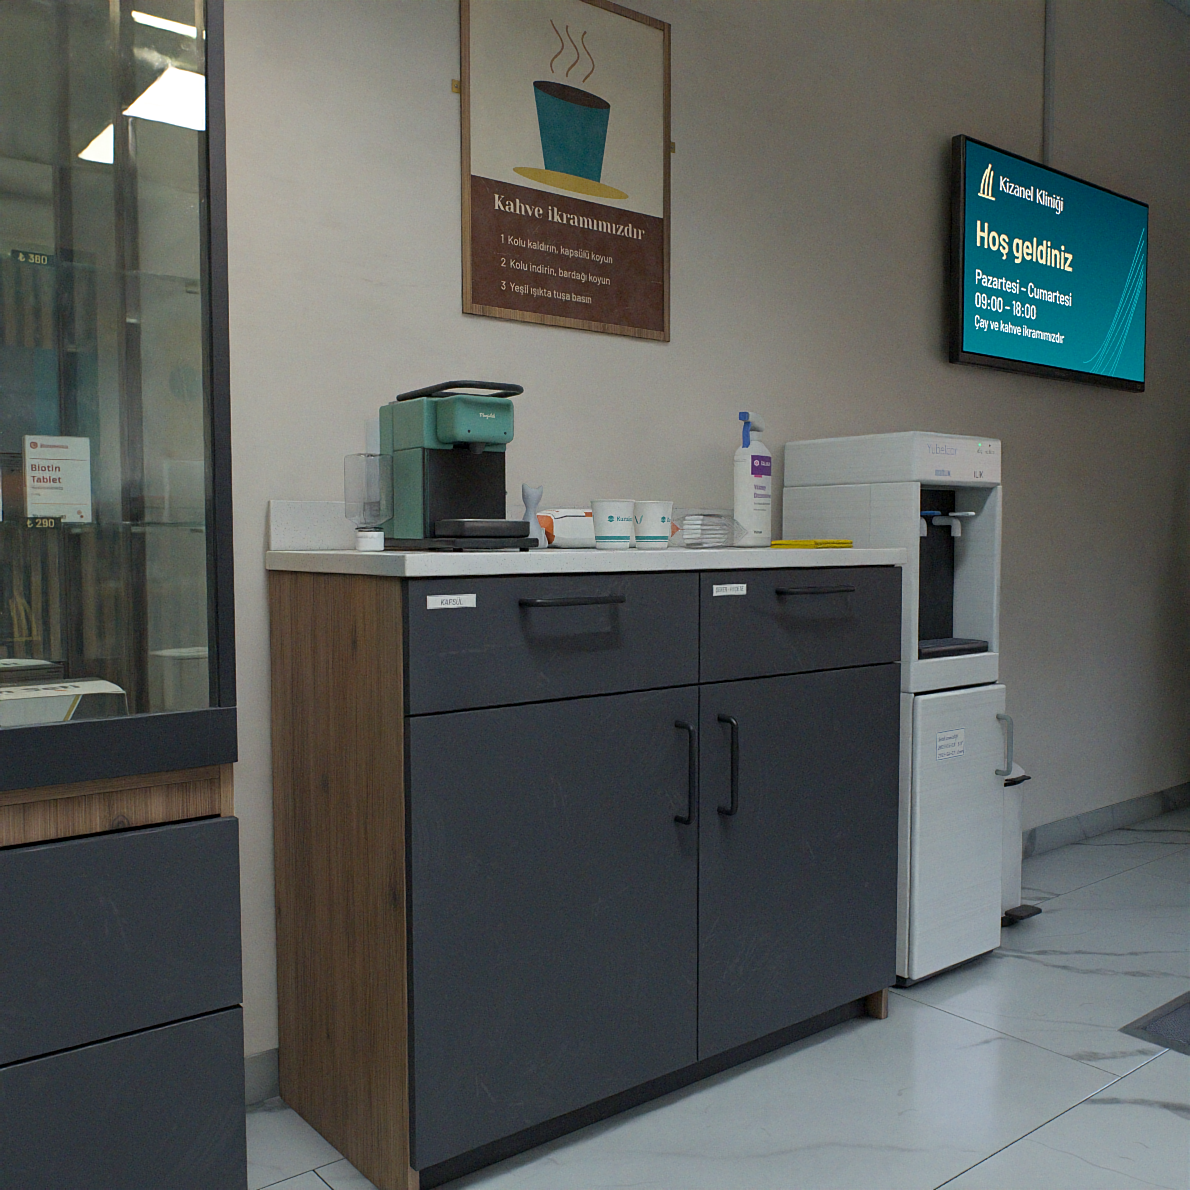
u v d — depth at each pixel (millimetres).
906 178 2822
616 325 2265
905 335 2847
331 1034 1723
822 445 2436
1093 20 3330
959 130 2948
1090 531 3448
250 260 1808
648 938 1780
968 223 2884
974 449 2379
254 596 1838
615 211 2254
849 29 2666
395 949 1553
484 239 2070
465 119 2030
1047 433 3274
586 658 1678
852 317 2719
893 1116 1826
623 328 2276
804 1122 1809
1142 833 3566
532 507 1971
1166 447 3724
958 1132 1776
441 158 2012
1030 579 3253
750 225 2493
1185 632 3869
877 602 2093
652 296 2323
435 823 1531
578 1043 1703
